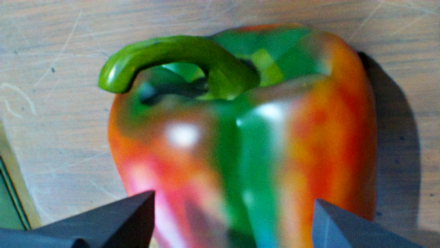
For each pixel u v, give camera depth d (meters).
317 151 0.220
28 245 0.143
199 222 0.231
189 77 0.252
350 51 0.235
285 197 0.223
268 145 0.221
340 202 0.230
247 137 0.224
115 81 0.215
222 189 0.225
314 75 0.223
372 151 0.238
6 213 0.519
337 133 0.221
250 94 0.224
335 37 0.239
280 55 0.250
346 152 0.225
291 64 0.241
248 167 0.225
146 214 0.205
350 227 0.186
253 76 0.243
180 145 0.221
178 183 0.225
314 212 0.212
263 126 0.221
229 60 0.236
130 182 0.235
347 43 0.242
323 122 0.219
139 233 0.198
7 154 0.516
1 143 0.514
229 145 0.223
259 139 0.222
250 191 0.227
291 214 0.226
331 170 0.223
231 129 0.222
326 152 0.221
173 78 0.248
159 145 0.224
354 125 0.225
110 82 0.216
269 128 0.220
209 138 0.221
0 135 0.511
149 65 0.220
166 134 0.223
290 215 0.226
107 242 0.168
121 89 0.216
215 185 0.224
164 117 0.224
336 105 0.221
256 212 0.230
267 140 0.221
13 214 0.524
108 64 0.216
